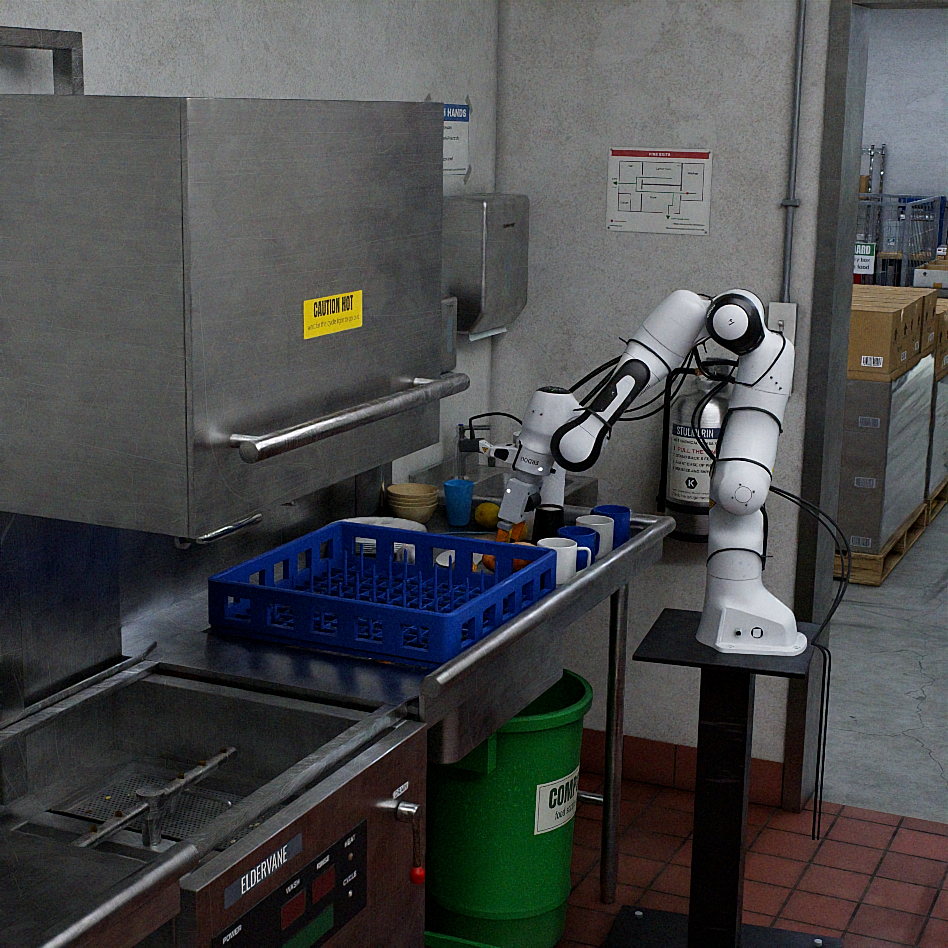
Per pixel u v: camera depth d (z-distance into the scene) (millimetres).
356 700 2767
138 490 2022
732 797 3455
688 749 4571
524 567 3185
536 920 3660
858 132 4228
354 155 2255
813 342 4207
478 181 4396
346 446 2323
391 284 2394
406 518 3866
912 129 12112
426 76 4057
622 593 3768
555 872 3664
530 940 3666
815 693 4484
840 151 4089
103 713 2883
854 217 4292
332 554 3491
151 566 3173
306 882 2373
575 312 4468
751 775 4509
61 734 2781
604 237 4394
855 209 4293
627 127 4311
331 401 2270
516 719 3495
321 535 3434
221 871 2166
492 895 3618
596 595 3426
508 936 3646
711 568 3382
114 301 1983
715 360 4235
